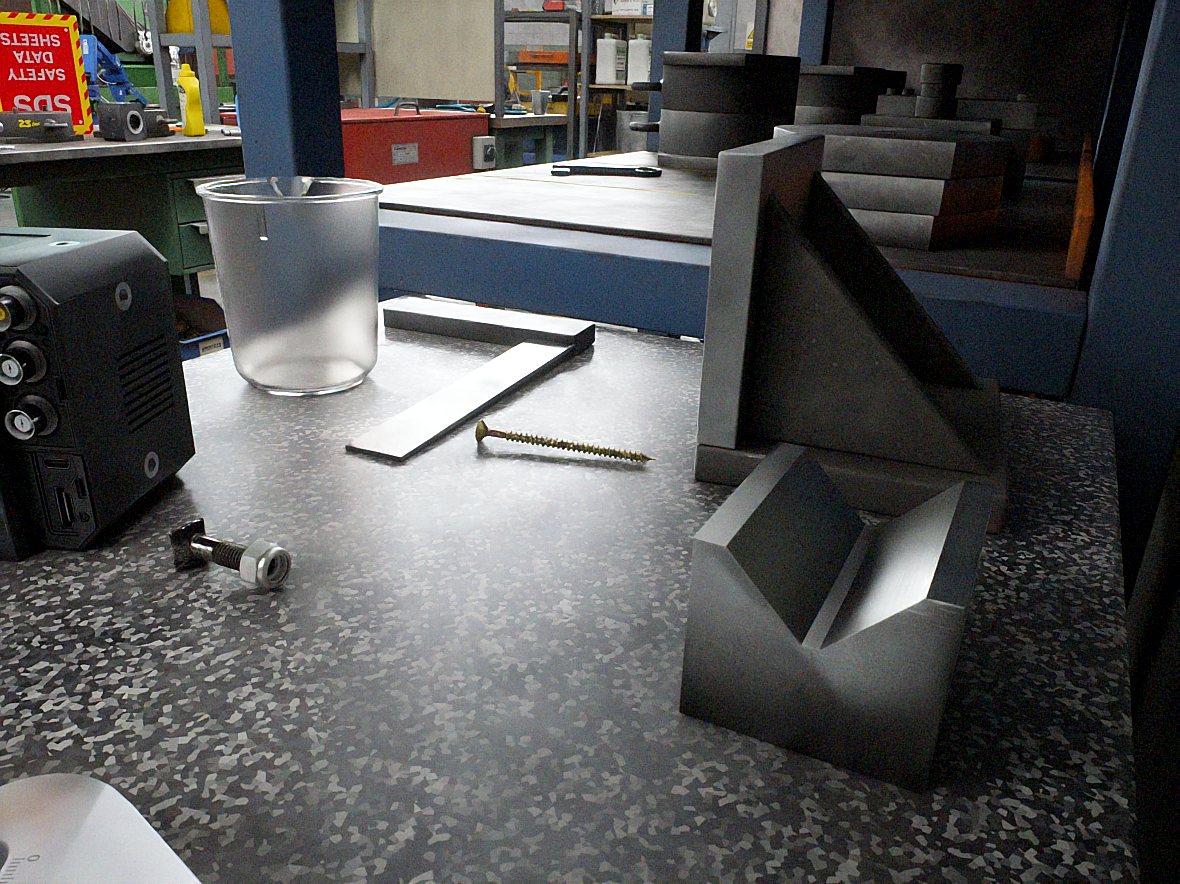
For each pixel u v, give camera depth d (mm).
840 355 335
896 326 430
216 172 2573
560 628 261
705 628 215
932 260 608
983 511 226
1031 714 231
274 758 208
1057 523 334
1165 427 497
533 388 458
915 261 604
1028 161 1496
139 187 2496
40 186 2696
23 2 7007
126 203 2542
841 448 347
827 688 205
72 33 2441
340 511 325
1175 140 452
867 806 200
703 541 208
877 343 329
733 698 218
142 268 303
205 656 243
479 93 3651
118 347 292
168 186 2443
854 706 203
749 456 347
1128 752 218
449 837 188
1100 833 194
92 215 2628
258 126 726
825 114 1627
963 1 1955
